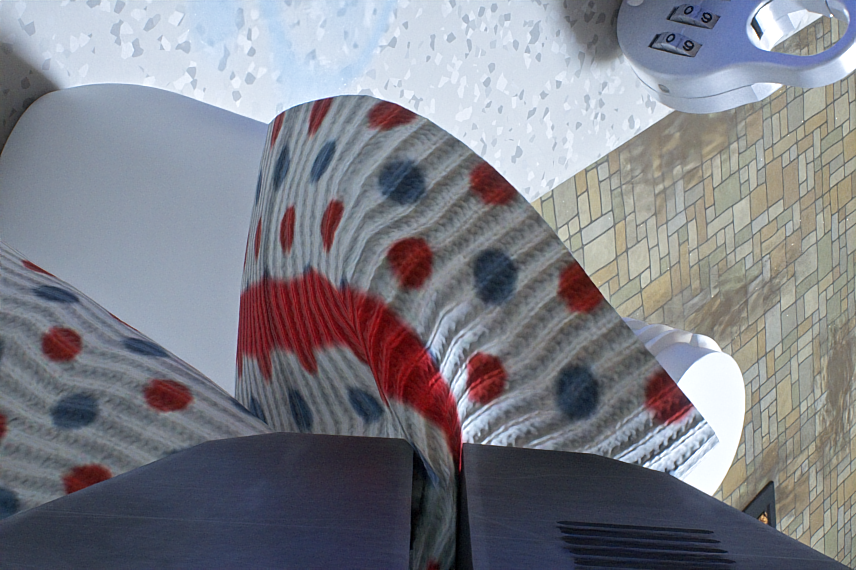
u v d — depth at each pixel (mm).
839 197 2422
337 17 359
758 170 2236
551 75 417
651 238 2078
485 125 402
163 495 116
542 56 413
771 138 2245
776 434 2425
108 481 118
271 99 350
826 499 2594
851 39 391
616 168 1993
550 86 418
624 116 444
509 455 135
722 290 2229
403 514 115
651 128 2027
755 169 2230
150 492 116
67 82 311
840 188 2419
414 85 381
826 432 2543
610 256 2020
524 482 126
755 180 2235
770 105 2226
